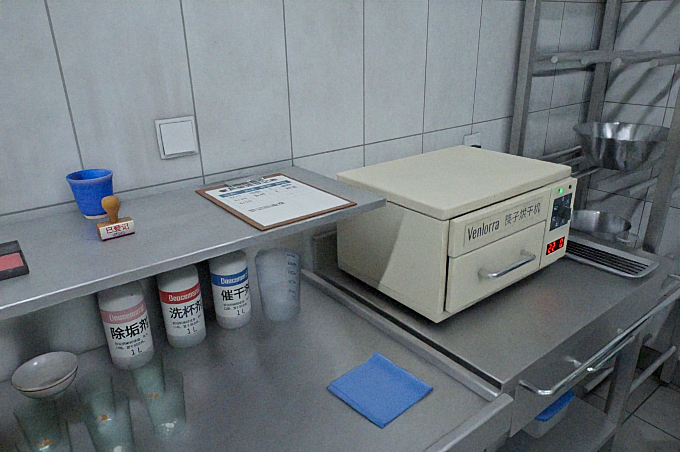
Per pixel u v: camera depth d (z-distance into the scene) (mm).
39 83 904
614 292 1278
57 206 981
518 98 1779
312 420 879
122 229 862
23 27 866
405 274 1179
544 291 1291
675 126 1407
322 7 1220
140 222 932
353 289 1322
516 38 1729
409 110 1508
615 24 2007
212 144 1146
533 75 1857
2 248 823
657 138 1854
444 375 986
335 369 1010
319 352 1065
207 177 1161
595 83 2097
